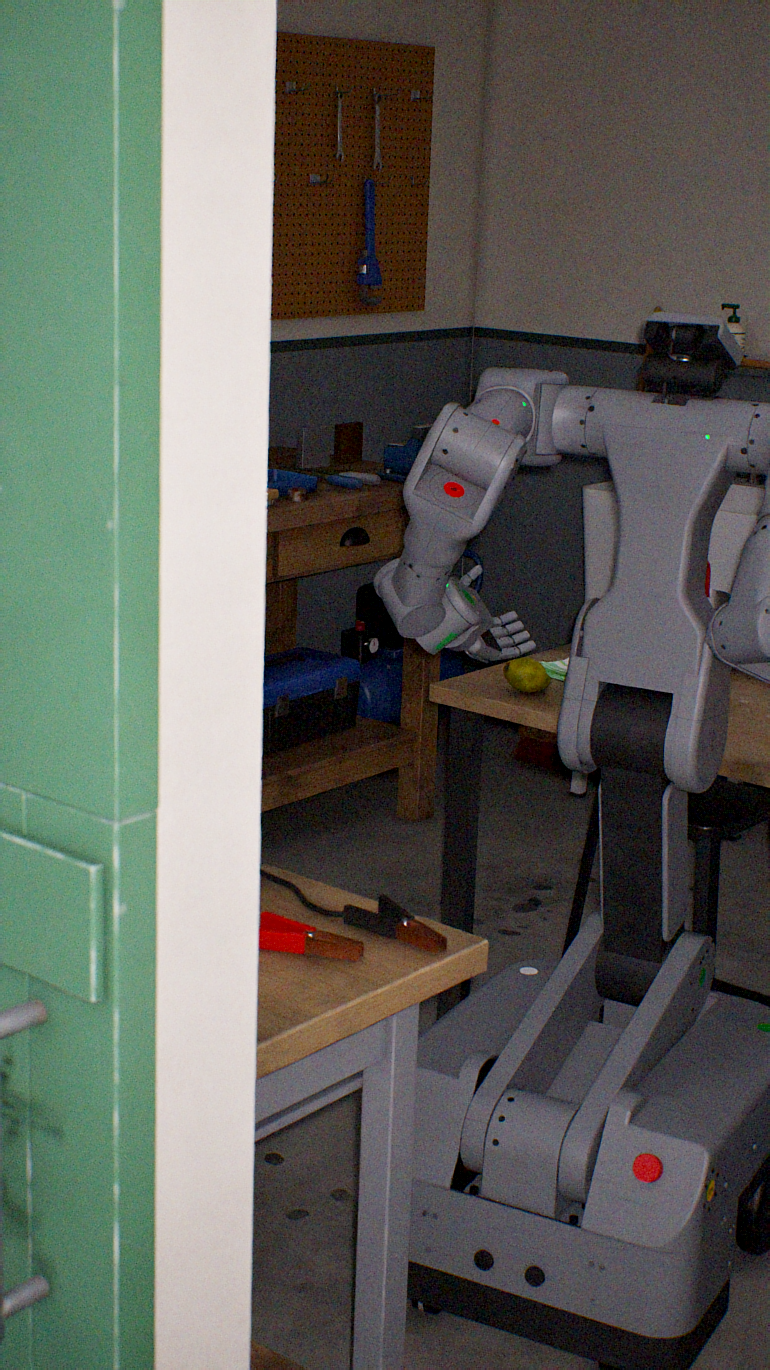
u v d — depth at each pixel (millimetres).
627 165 5445
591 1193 2755
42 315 1265
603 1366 2810
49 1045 1398
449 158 5639
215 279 1364
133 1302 1415
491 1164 2812
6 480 1317
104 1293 1408
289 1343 2878
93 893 1319
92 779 1315
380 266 5462
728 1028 3079
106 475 1253
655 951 3066
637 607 2900
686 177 5334
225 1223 1575
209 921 1490
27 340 1278
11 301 1282
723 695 2935
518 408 2777
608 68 5429
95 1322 1421
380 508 4675
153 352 1251
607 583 5147
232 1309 1604
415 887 4668
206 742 1448
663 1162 2727
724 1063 2960
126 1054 1359
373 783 5419
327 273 5301
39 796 1357
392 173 5426
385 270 5482
